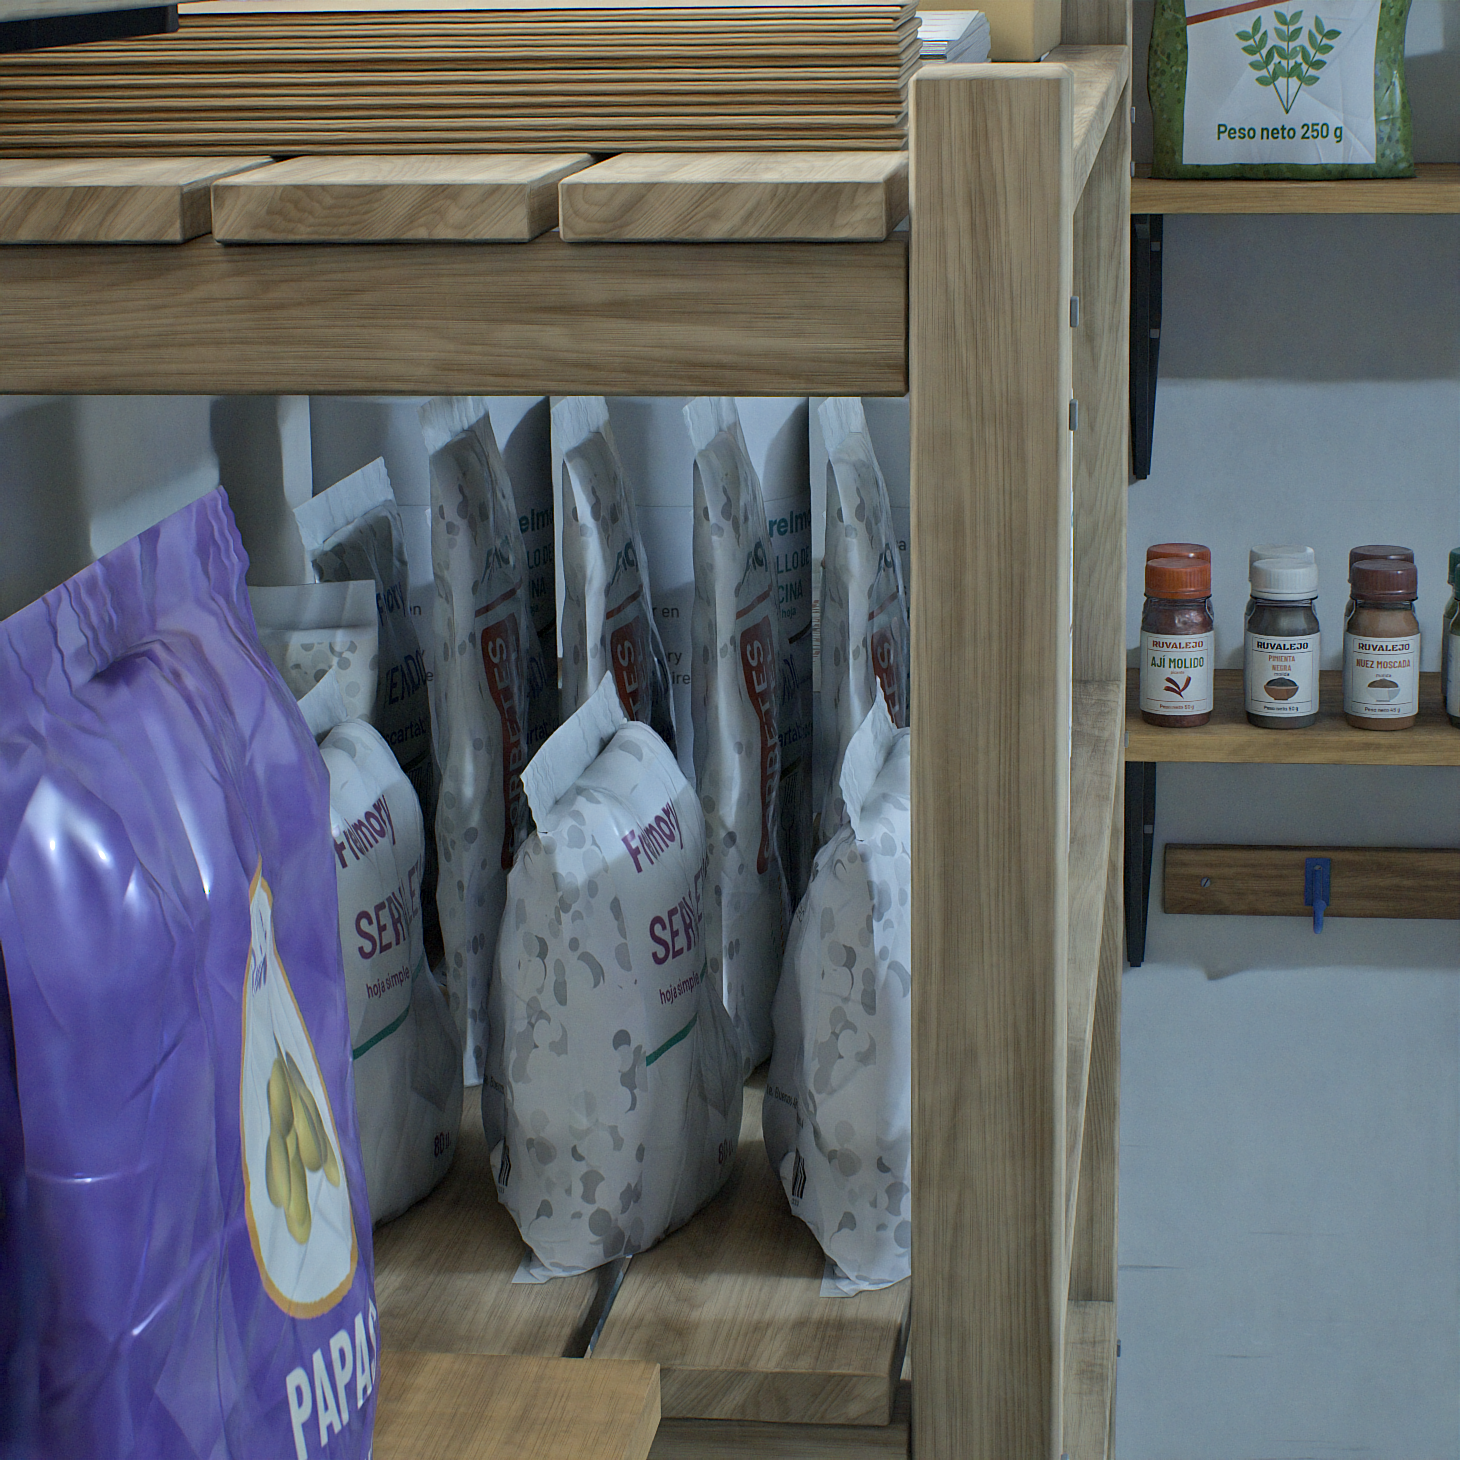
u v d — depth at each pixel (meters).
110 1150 0.594
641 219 1.023
